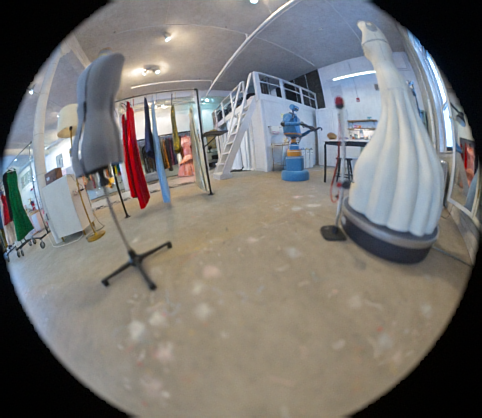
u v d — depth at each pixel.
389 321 0.179
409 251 0.330
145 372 0.142
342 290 0.415
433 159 0.205
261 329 0.350
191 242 0.933
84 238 1.005
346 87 2.799
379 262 0.459
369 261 0.496
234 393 0.129
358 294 0.363
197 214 1.421
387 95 0.335
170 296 0.501
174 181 4.486
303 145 4.222
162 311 0.418
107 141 0.389
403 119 0.295
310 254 0.677
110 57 0.215
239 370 0.210
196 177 2.059
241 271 0.644
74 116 0.540
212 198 1.917
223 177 3.362
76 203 0.986
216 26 1.449
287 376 0.168
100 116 0.342
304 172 2.309
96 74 0.221
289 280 0.546
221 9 0.887
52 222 0.711
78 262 0.602
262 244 0.836
